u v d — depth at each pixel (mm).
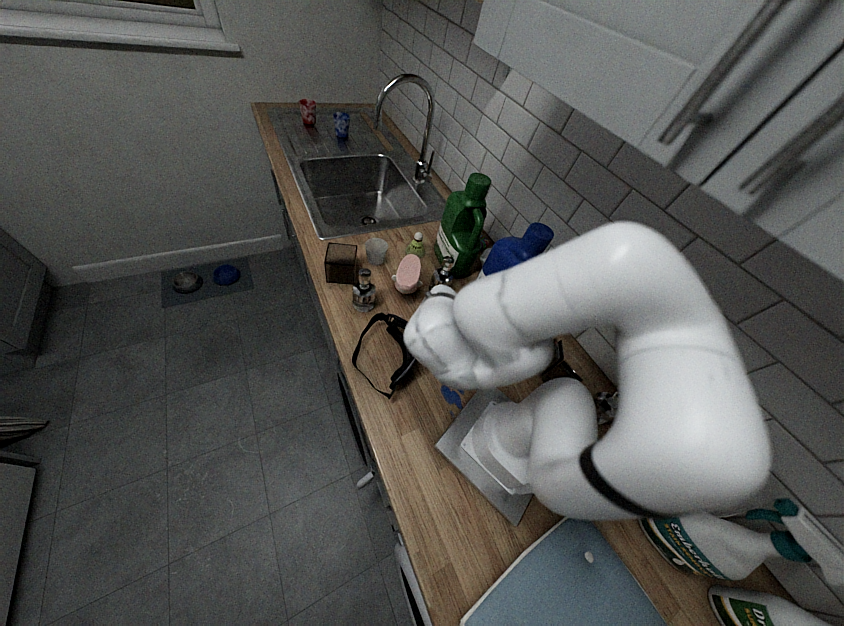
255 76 1283
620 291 212
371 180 1332
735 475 173
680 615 506
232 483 1220
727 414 182
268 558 1105
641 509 226
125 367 1413
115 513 1105
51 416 1248
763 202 237
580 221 727
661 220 577
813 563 509
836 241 211
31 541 1027
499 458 524
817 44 197
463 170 1080
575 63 336
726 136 246
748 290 493
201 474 1220
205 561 1071
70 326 1482
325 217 1213
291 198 987
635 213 614
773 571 562
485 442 538
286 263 1967
